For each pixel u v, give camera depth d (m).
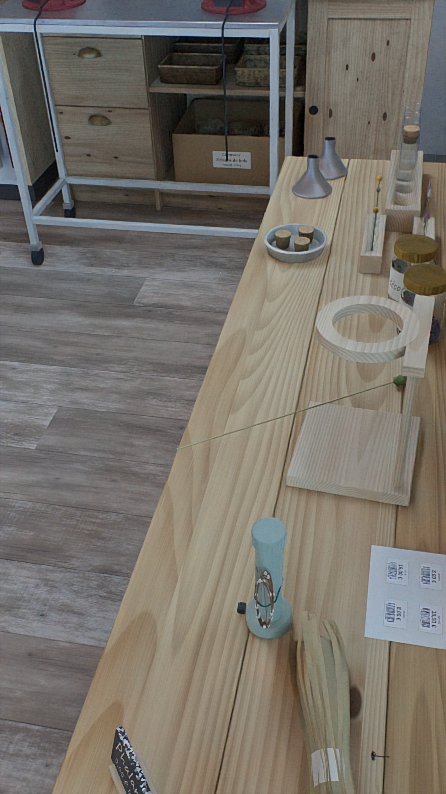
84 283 2.988
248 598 0.738
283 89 3.045
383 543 0.783
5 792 1.524
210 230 2.858
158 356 2.607
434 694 0.658
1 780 1.542
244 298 1.145
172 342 2.667
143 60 3.038
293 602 0.733
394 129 3.016
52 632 1.796
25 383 2.519
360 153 3.100
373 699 0.656
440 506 0.819
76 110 3.218
